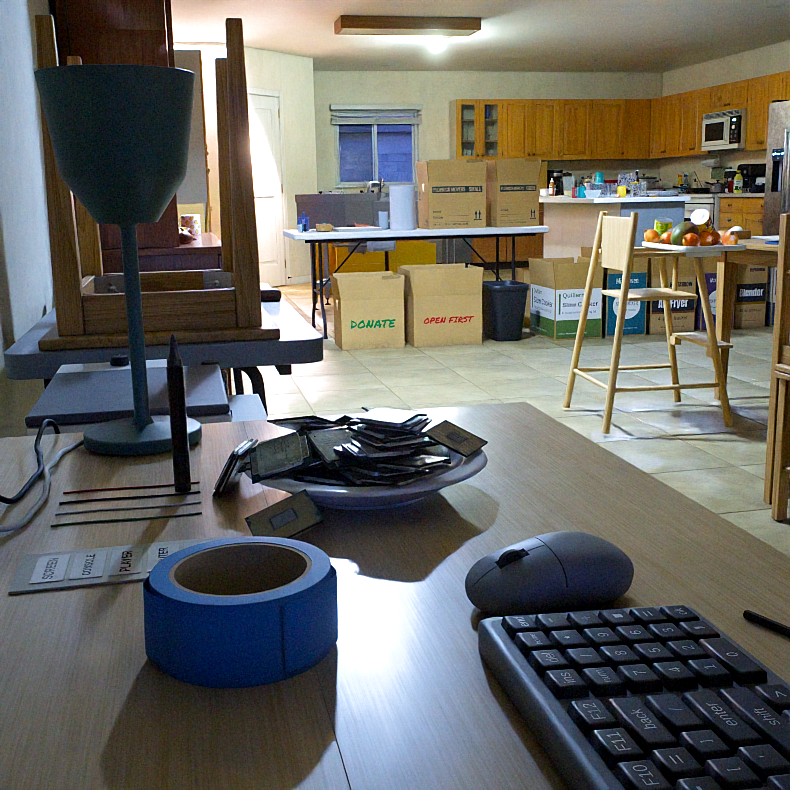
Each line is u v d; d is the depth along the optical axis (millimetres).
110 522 785
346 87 12036
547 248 10013
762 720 436
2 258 1885
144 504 829
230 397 1530
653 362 5598
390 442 785
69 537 752
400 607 613
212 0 7527
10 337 1916
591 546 612
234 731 475
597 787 393
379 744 461
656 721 432
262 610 511
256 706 498
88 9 2933
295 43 9754
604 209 8616
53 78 903
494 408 1167
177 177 967
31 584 657
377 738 466
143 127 917
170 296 1738
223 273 2194
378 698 503
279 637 518
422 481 776
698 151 11526
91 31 2946
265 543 596
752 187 9963
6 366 1662
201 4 7674
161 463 956
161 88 917
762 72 10723
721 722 433
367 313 6239
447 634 574
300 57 10649
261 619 511
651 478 873
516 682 484
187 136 972
